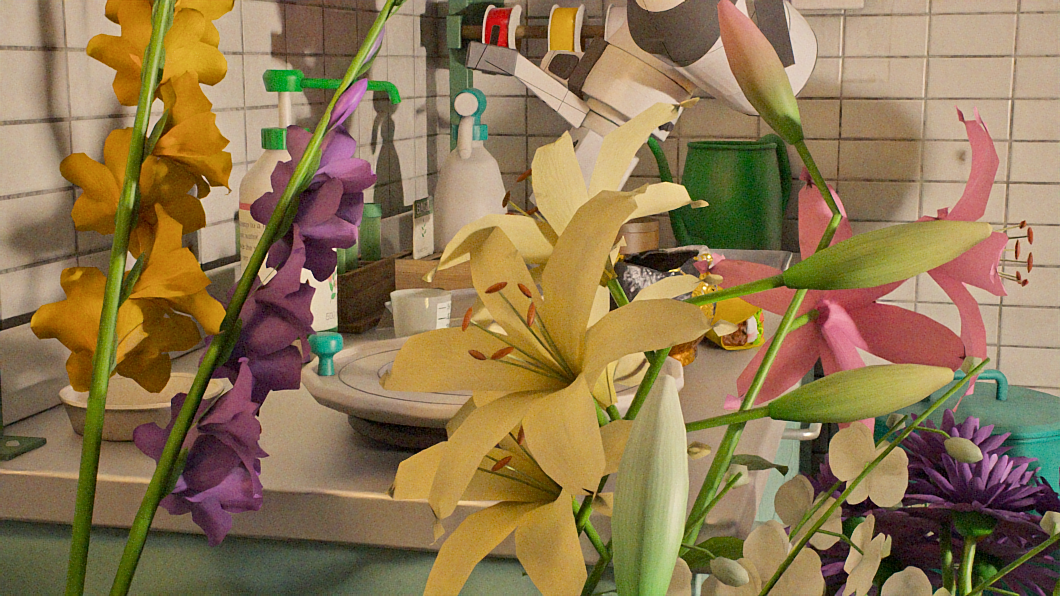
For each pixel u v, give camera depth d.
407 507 0.818
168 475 0.762
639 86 1.260
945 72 1.817
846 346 0.835
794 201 1.883
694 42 1.141
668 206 0.735
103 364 0.738
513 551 0.808
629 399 0.882
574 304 0.618
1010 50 1.797
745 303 1.262
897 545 0.788
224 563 0.863
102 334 0.736
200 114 0.732
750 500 0.841
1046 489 0.719
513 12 1.805
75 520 0.747
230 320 0.766
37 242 1.071
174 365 1.166
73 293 0.758
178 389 1.014
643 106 1.263
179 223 0.736
